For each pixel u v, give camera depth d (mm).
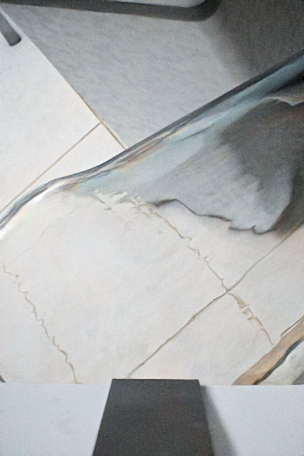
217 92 1217
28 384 126
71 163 1791
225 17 1059
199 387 122
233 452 98
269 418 111
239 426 107
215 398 120
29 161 1836
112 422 102
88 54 1255
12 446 99
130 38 1152
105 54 1233
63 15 1158
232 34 1086
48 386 125
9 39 1972
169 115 1370
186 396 116
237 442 101
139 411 108
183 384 124
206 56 1120
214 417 111
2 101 1933
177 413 107
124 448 91
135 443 93
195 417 105
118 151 1756
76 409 114
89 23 1153
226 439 102
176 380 126
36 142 1848
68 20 1168
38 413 112
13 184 1830
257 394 122
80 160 1785
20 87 1927
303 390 124
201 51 1112
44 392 122
